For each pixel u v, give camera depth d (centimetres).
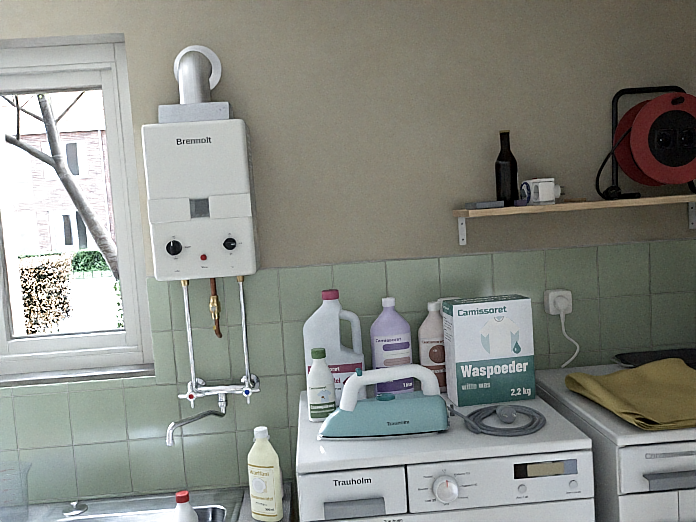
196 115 173.6
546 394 178.5
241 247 173.3
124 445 192.6
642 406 149.3
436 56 188.8
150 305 189.7
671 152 178.5
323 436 146.5
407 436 144.2
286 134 188.4
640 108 187.1
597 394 152.6
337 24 186.7
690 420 141.9
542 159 192.7
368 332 193.6
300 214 190.4
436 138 190.6
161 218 171.7
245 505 182.0
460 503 136.1
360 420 145.0
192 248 172.7
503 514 137.2
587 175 193.7
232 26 185.3
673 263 196.6
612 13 190.4
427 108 189.8
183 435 193.4
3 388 189.5
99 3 183.0
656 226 196.0
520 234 194.2
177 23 184.4
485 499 136.3
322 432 146.3
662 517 139.0
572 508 137.9
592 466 137.0
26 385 190.5
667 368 167.4
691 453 137.7
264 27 185.8
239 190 172.1
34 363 199.4
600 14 190.2
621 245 195.4
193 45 185.1
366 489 134.9
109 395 191.2
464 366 162.7
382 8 187.0
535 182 177.1
